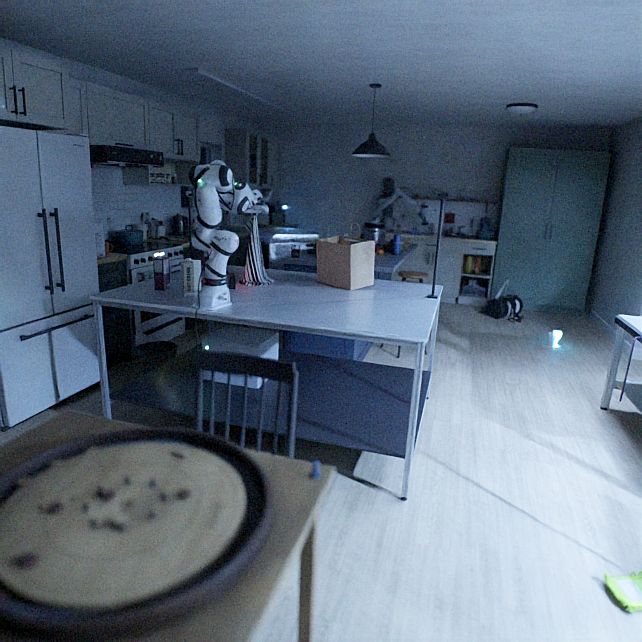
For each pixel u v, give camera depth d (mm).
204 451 1268
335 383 3099
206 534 961
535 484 2452
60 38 3091
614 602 1707
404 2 2345
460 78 3859
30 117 2727
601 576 1834
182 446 1287
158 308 2450
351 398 2885
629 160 5127
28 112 2717
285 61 3595
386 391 3007
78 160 2942
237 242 2393
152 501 1054
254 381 2957
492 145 6380
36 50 3329
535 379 3902
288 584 1766
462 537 2050
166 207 5132
